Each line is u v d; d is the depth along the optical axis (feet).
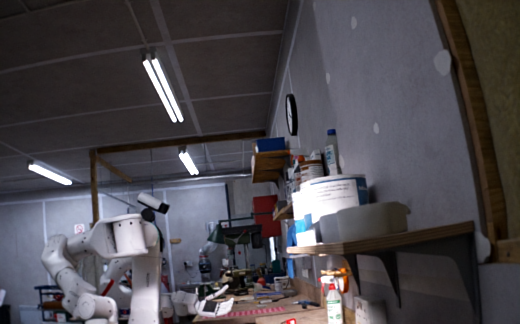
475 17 1.786
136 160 20.226
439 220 2.279
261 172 12.860
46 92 10.968
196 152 20.030
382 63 2.951
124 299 5.802
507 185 1.732
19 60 8.869
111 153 18.391
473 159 1.892
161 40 9.275
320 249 2.385
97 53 9.353
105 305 3.611
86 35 8.466
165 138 17.114
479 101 1.891
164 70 10.637
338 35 4.023
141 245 4.452
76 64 9.697
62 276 3.904
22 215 23.833
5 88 10.159
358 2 3.263
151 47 9.517
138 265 4.983
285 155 10.827
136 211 24.173
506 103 1.645
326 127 6.253
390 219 1.945
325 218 2.389
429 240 1.858
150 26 8.595
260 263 16.268
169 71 10.976
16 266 23.127
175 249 23.790
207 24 8.864
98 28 8.287
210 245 22.931
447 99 2.054
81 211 24.049
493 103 1.743
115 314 3.686
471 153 1.898
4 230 23.570
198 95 12.949
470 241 1.897
